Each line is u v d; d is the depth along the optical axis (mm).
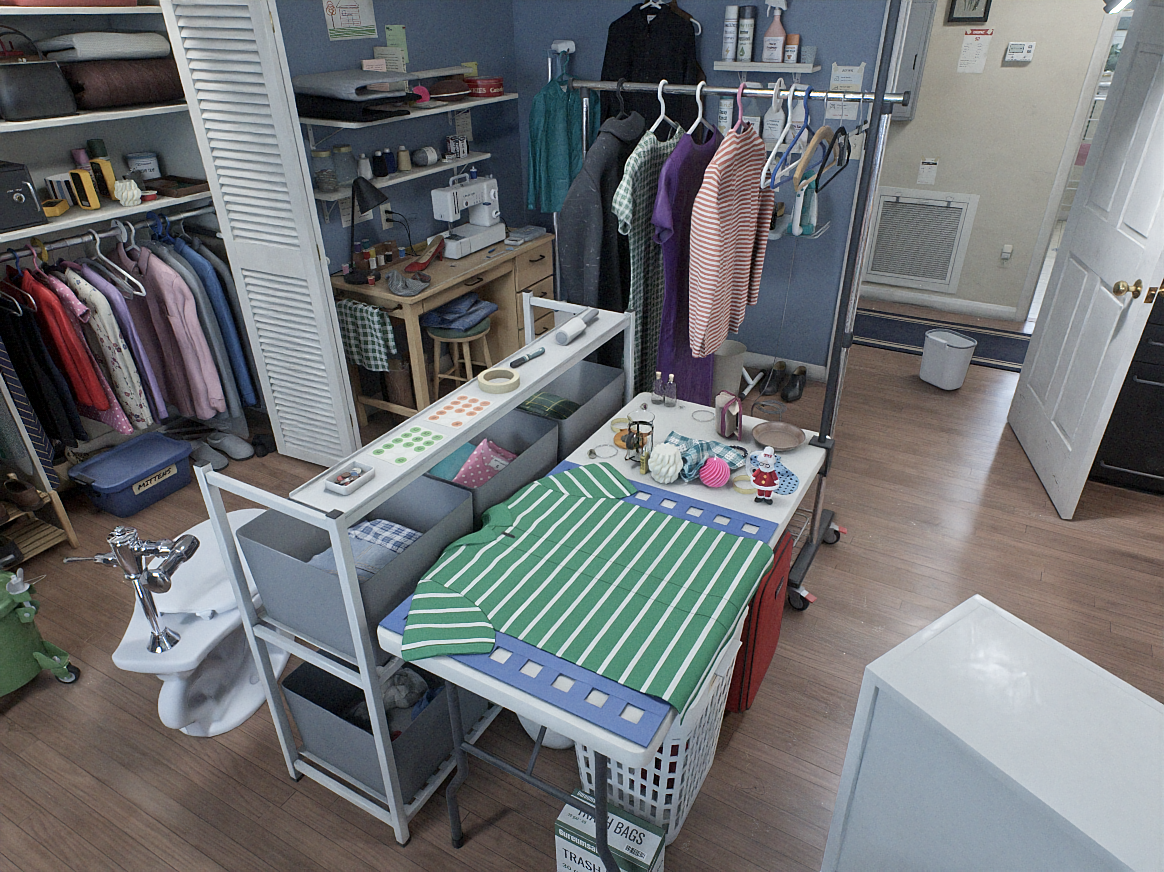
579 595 1608
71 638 2568
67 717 2291
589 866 1764
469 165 4119
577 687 1402
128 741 2214
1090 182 3115
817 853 1906
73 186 2940
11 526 3108
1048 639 1476
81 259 3037
